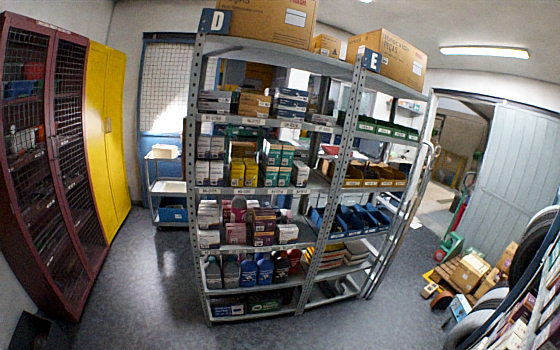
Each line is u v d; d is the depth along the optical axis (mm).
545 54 689
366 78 914
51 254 692
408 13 1443
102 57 1119
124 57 1518
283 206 2744
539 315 161
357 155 2806
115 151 1706
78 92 939
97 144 1323
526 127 1391
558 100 905
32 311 434
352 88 854
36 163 778
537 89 1171
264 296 1244
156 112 2060
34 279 478
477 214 2091
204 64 891
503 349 219
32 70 506
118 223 1756
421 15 1382
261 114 789
